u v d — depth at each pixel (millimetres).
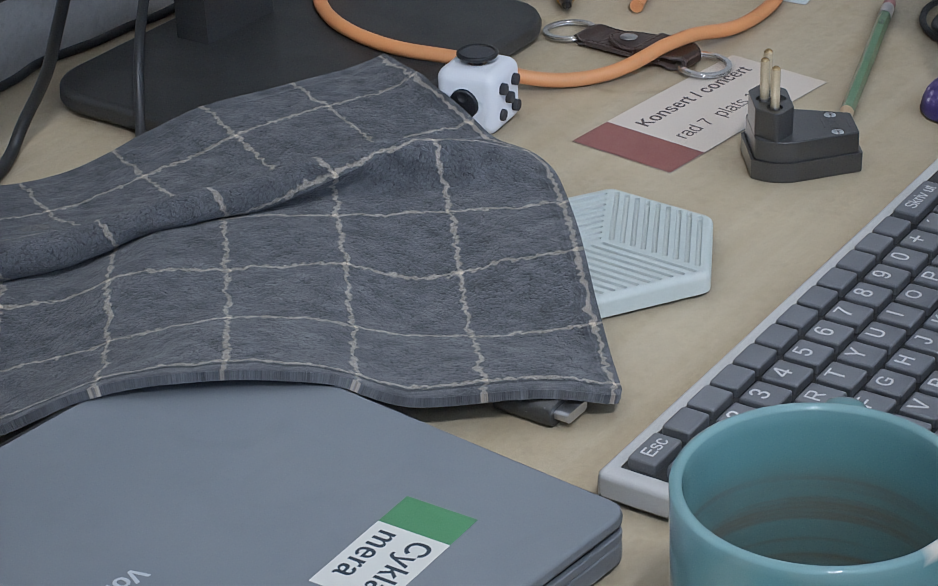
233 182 1028
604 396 895
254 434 853
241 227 1015
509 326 955
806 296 948
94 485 825
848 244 999
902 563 660
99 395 877
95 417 866
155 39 1230
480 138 1106
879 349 908
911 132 1135
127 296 962
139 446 847
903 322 927
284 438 851
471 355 924
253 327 921
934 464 719
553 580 781
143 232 1013
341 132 1107
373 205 1039
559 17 1281
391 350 927
